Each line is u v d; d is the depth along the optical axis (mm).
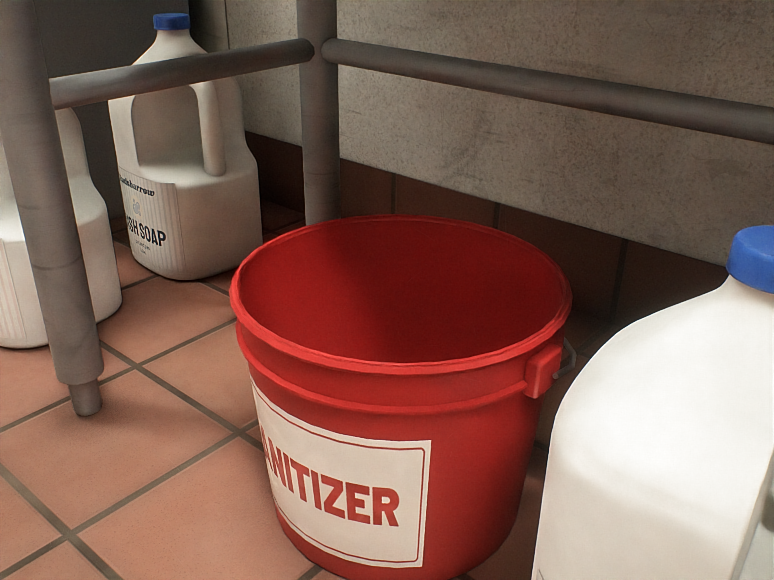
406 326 637
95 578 513
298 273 582
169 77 630
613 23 717
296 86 1032
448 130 888
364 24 916
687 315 320
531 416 484
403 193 966
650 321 351
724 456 283
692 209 729
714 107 522
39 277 603
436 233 601
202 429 658
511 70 619
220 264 920
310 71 754
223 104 913
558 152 803
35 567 521
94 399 671
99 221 784
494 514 504
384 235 605
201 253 898
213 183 873
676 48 687
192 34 1141
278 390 456
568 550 332
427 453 443
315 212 824
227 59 670
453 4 824
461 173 897
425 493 460
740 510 276
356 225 597
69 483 596
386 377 412
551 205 831
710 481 282
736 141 680
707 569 287
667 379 304
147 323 821
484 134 857
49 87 557
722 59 664
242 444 641
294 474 487
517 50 793
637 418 303
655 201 750
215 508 573
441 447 443
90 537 546
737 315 300
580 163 790
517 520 565
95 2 954
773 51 636
